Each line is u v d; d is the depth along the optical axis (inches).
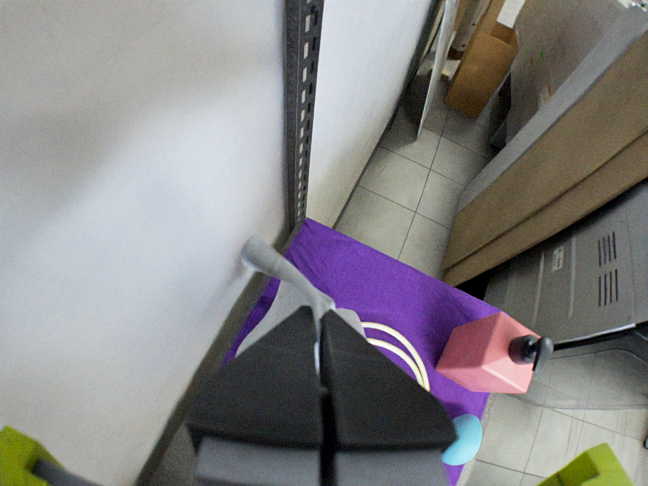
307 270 17.79
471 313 17.33
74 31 2.92
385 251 52.73
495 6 51.63
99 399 7.14
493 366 11.16
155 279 8.23
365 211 56.05
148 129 5.51
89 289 5.62
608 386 21.04
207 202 9.37
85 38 3.16
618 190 18.08
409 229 55.16
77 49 3.14
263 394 2.21
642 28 16.17
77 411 6.18
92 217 5.03
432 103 73.51
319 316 3.84
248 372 2.46
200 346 14.41
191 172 7.78
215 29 5.69
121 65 4.07
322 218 34.87
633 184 16.72
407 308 17.22
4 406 3.66
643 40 16.23
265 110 10.07
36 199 3.62
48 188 3.78
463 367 12.63
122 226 6.02
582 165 23.47
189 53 5.43
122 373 8.07
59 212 4.19
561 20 41.28
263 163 12.20
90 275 5.53
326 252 18.40
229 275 14.30
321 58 12.22
